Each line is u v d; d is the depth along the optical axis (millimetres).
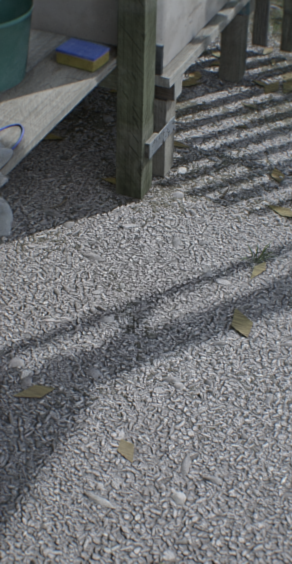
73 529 1768
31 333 2142
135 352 2107
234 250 2365
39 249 2352
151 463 1886
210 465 1885
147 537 1759
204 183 2563
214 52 3087
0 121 2104
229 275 2297
